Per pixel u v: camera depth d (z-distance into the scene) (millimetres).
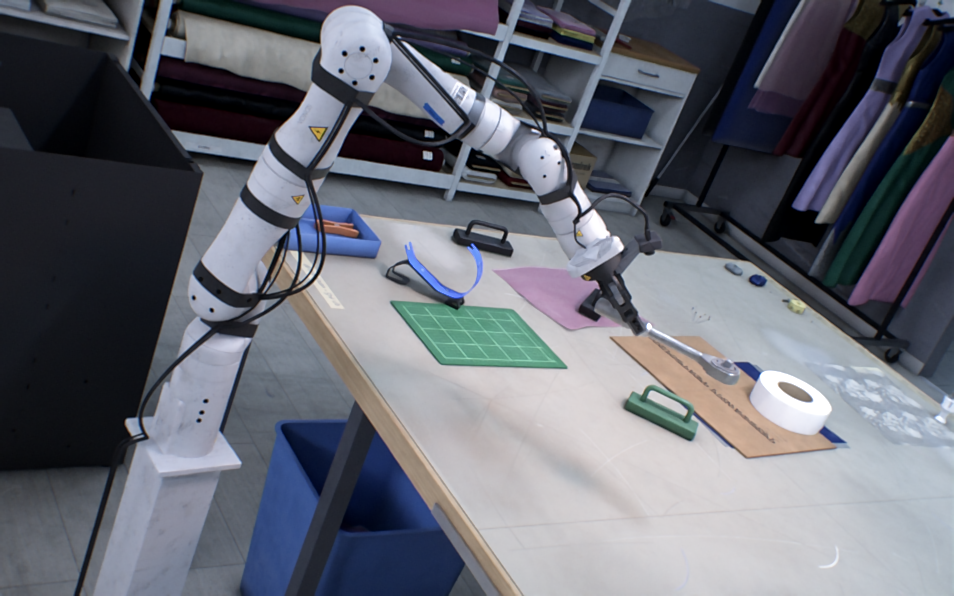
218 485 2981
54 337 2623
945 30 5278
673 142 6950
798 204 5763
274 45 4741
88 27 4360
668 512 1857
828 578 1860
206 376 1721
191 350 1669
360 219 2393
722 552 1809
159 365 3380
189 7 4563
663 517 1837
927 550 2079
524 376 2103
